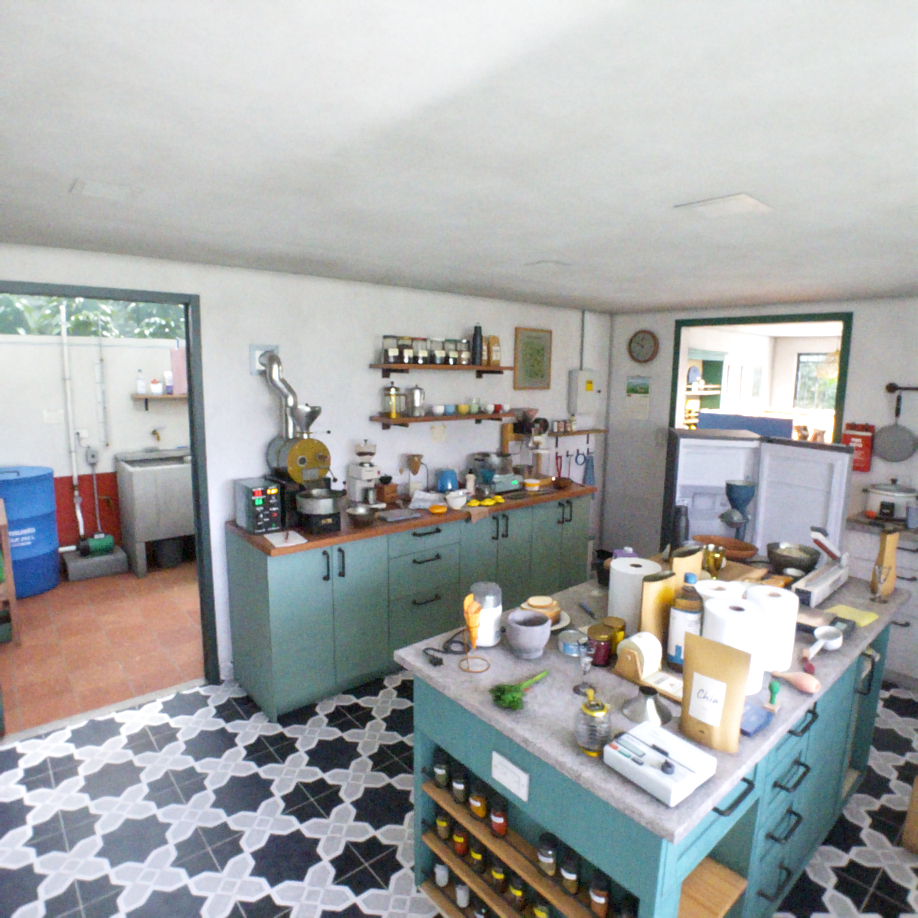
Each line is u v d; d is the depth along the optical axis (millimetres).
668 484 3929
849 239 2067
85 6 771
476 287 3593
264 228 2111
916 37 803
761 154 1299
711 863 1517
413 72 974
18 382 4433
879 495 3289
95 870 1891
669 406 4692
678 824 1029
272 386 2994
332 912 1783
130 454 4959
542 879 1375
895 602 2064
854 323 3639
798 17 778
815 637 1718
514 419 4395
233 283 2932
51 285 2423
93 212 1869
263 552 2662
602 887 1250
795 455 3282
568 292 3739
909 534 3002
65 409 4668
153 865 1928
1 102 1056
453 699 1480
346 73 979
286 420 3053
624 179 1511
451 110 1122
